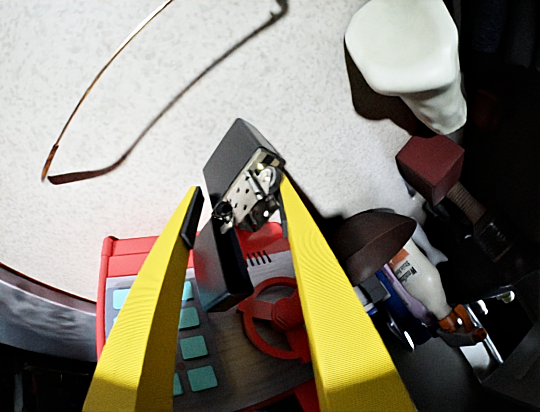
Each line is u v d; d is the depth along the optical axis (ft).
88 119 0.215
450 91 0.242
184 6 0.175
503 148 0.712
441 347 2.351
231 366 0.258
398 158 0.573
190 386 0.207
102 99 0.209
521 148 0.583
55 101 0.170
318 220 0.660
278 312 0.313
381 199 0.759
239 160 0.271
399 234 0.824
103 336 0.223
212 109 0.297
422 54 0.178
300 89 0.328
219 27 0.213
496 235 0.535
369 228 0.574
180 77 0.242
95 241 0.360
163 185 0.353
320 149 0.447
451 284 1.935
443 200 0.978
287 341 0.311
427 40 0.167
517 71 0.397
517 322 1.179
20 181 0.196
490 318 1.757
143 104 0.244
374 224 0.582
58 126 0.194
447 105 0.281
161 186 0.352
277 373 0.264
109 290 0.270
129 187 0.323
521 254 0.425
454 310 0.645
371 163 0.563
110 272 0.314
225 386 0.220
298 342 0.291
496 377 0.536
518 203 0.726
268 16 0.222
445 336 0.709
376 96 0.395
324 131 0.415
